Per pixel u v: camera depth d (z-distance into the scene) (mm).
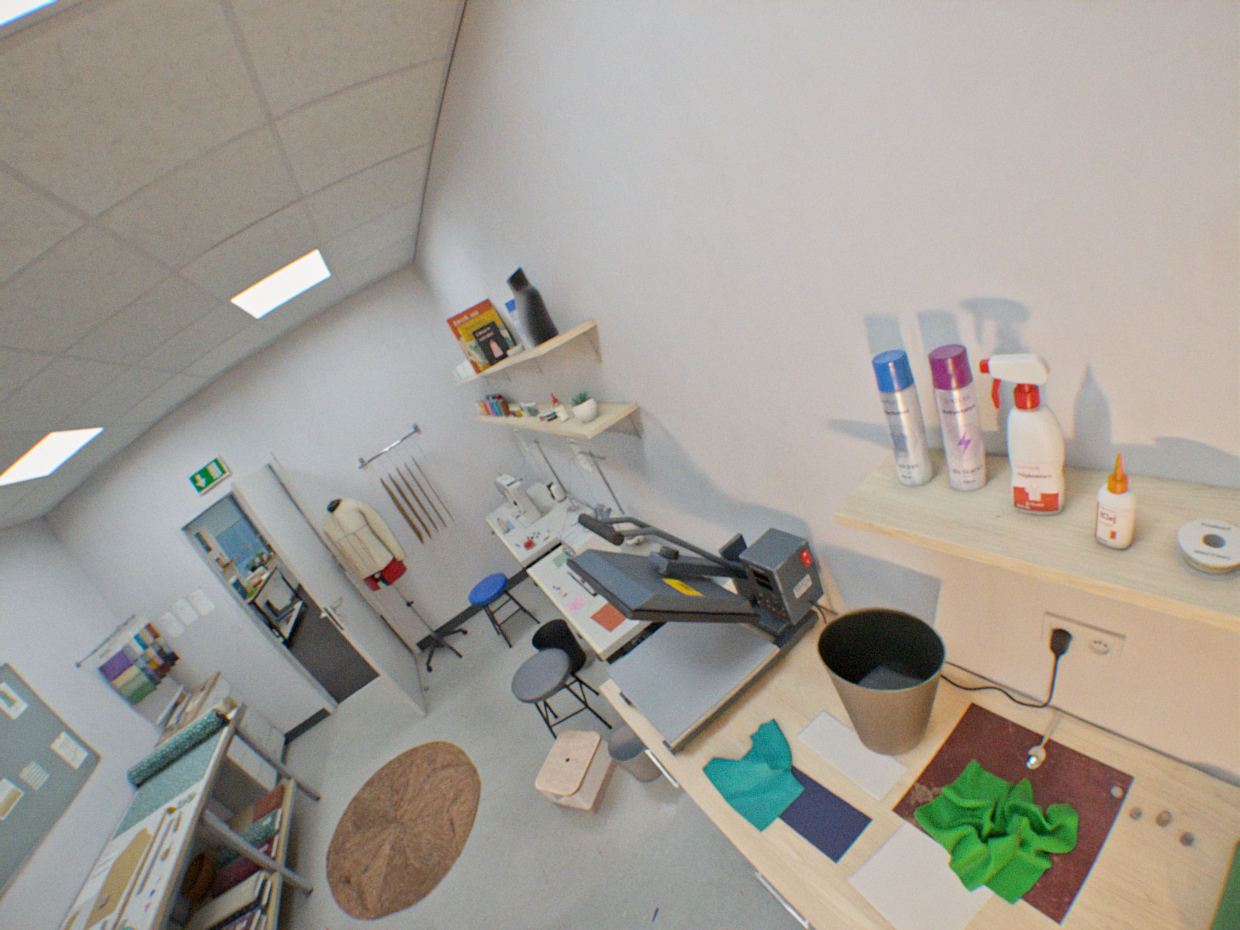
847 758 884
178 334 1772
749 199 741
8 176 485
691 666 1232
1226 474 316
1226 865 309
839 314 739
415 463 3385
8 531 1855
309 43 775
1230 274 243
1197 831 367
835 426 904
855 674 949
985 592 762
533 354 1514
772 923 1123
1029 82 308
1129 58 222
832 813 790
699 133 726
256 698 3191
